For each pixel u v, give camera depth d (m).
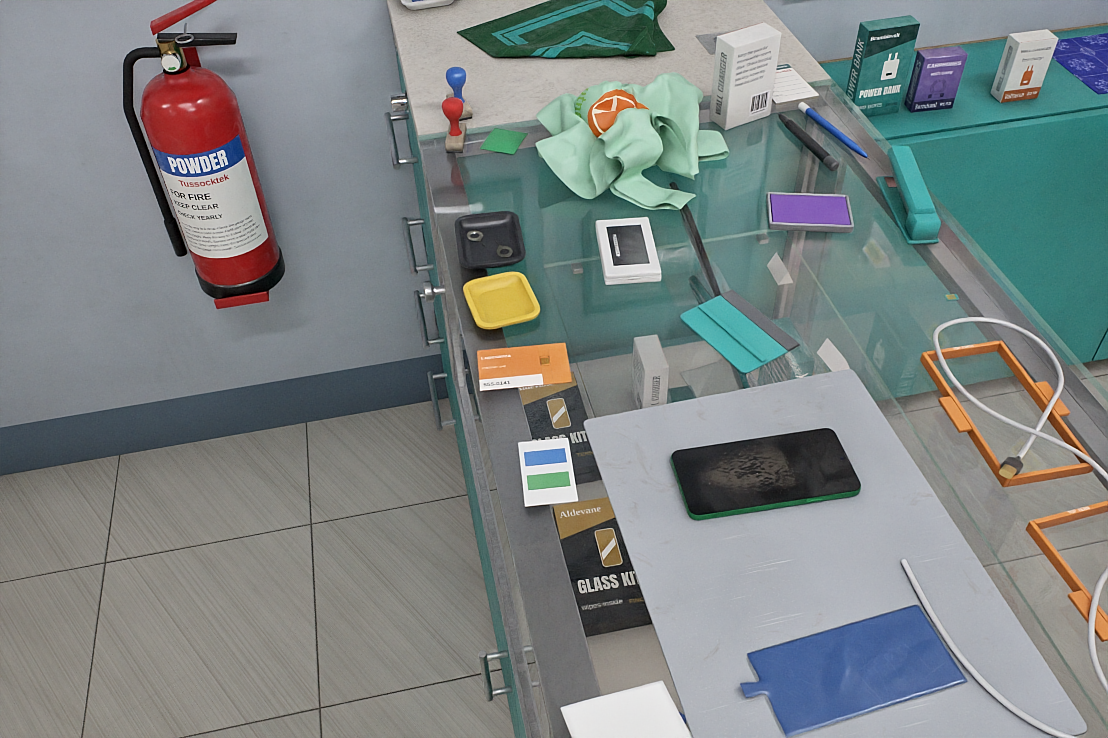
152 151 1.651
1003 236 1.805
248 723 1.672
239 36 1.549
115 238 1.750
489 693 1.311
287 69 1.603
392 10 1.480
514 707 1.348
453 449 2.101
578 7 1.466
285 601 1.841
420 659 1.747
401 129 1.723
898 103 1.653
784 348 0.922
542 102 1.270
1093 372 2.212
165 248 1.786
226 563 1.906
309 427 2.158
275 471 2.070
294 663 1.748
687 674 0.688
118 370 1.956
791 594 0.731
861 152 1.154
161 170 1.535
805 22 1.749
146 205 1.718
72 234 1.726
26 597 1.863
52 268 1.764
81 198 1.682
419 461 2.079
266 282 1.695
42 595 1.865
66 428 2.031
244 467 2.081
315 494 2.022
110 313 1.858
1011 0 1.809
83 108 1.575
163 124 1.455
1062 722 0.655
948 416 0.849
